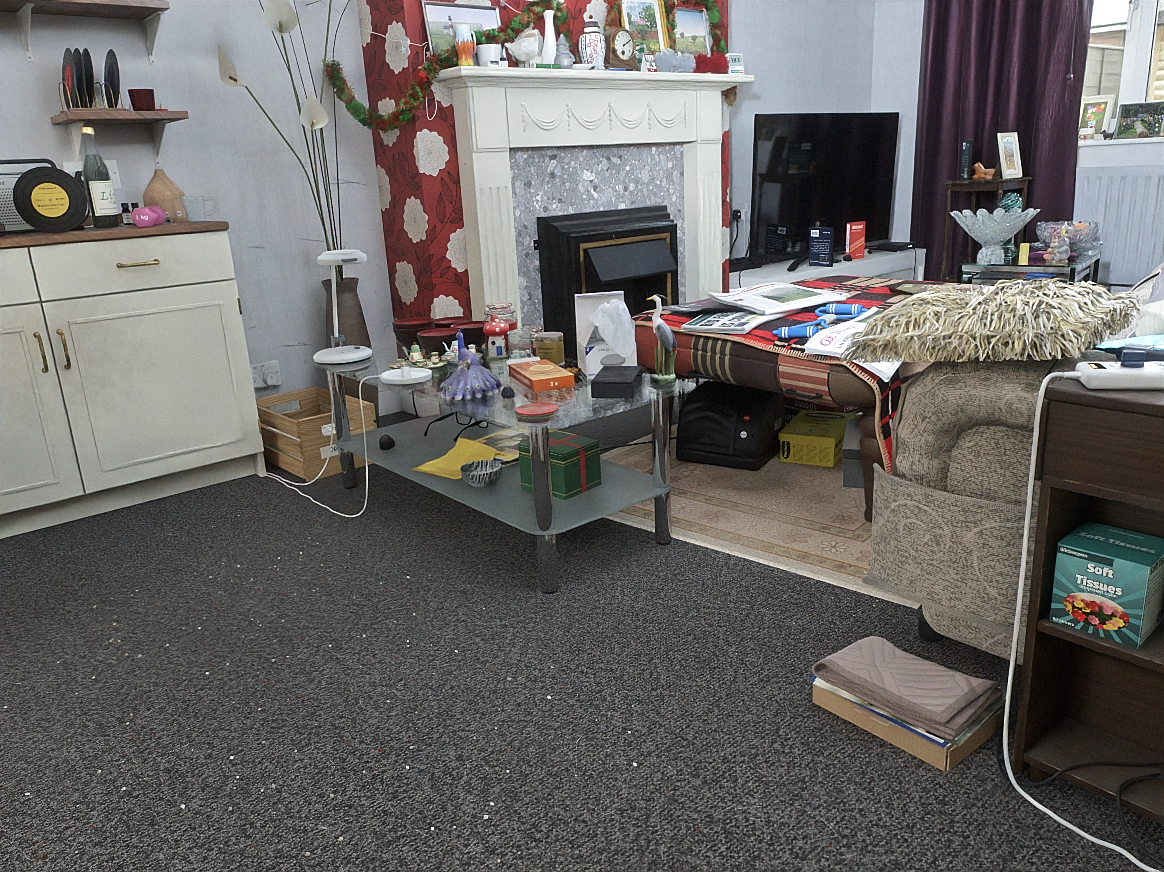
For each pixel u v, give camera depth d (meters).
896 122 4.804
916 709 1.365
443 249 3.184
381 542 2.289
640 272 3.504
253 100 2.977
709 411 2.687
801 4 4.655
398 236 3.289
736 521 2.283
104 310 2.448
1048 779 1.258
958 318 1.385
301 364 3.257
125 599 2.049
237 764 1.446
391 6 2.976
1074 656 1.344
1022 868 1.156
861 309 2.391
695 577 2.005
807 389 2.155
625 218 3.572
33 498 2.422
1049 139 4.332
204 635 1.865
